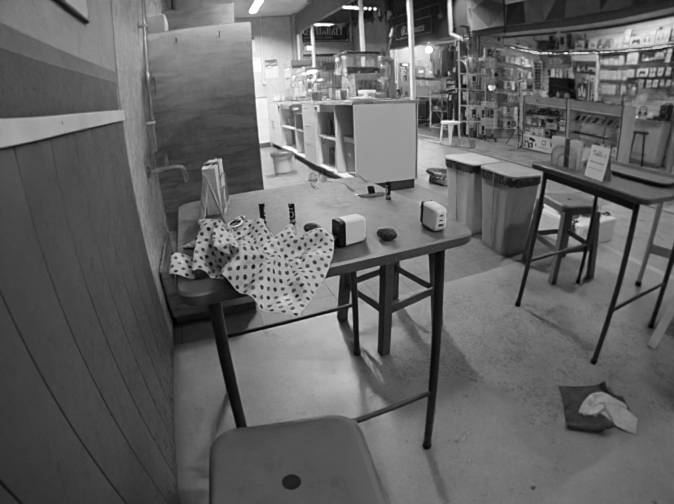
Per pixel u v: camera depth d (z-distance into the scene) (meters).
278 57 6.896
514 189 2.044
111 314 0.793
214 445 0.593
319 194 1.058
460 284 1.974
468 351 1.460
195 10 2.867
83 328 0.596
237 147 2.215
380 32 10.253
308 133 4.823
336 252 0.684
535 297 1.784
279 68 6.992
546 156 5.782
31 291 0.420
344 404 1.251
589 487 0.800
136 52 1.530
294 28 6.706
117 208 1.016
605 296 1.705
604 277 1.892
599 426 0.960
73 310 0.566
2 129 0.371
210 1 4.836
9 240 0.380
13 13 0.438
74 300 0.580
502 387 1.244
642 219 2.782
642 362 1.208
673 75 4.824
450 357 1.438
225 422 1.179
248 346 1.582
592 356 1.304
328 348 1.551
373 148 3.561
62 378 0.457
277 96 6.784
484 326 1.607
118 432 0.623
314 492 0.508
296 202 0.996
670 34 4.630
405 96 10.399
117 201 1.028
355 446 0.588
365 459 0.562
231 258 0.579
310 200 1.006
